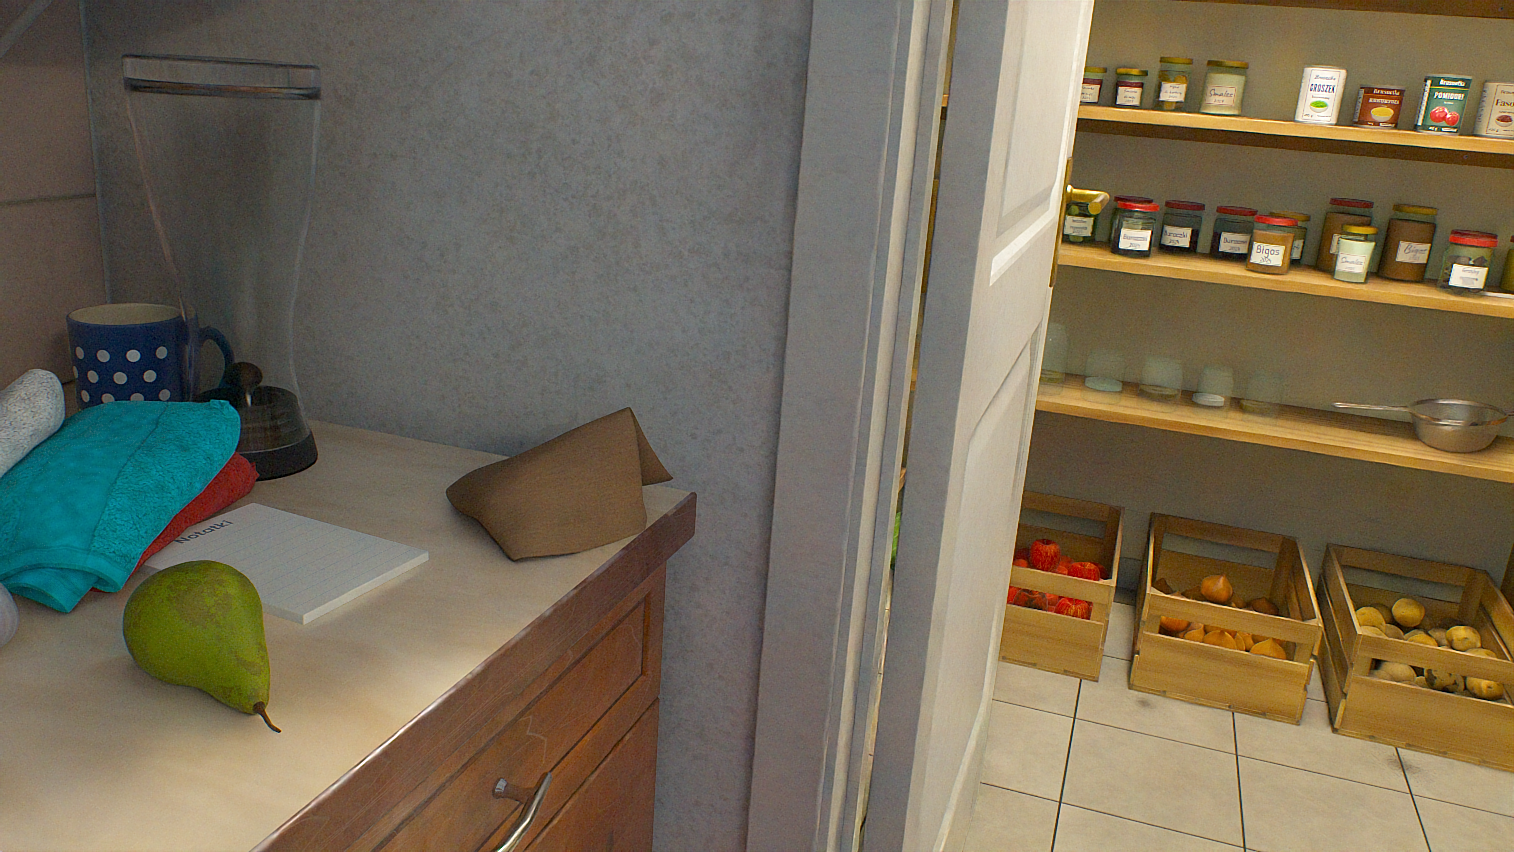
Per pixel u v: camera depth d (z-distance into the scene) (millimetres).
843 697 925
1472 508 2585
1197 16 2513
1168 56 2552
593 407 929
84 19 995
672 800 1005
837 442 855
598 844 863
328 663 603
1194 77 2546
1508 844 1971
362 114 930
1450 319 2503
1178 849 1899
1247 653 2300
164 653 551
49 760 507
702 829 1002
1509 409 2510
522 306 927
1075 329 2770
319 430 957
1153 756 2162
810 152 806
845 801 1009
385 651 619
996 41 878
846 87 787
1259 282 2333
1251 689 2314
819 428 857
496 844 704
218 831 471
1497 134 2296
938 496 988
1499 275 2451
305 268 987
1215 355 2681
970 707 1589
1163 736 2232
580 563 744
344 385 1005
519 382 946
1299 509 2708
